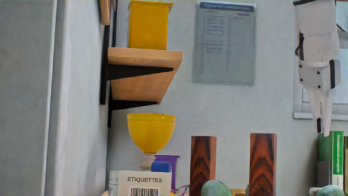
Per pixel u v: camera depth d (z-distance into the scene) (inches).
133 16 60.36
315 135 96.71
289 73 97.58
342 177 89.02
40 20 19.75
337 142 89.49
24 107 19.39
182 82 96.20
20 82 19.47
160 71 60.95
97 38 49.59
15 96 19.41
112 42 89.30
